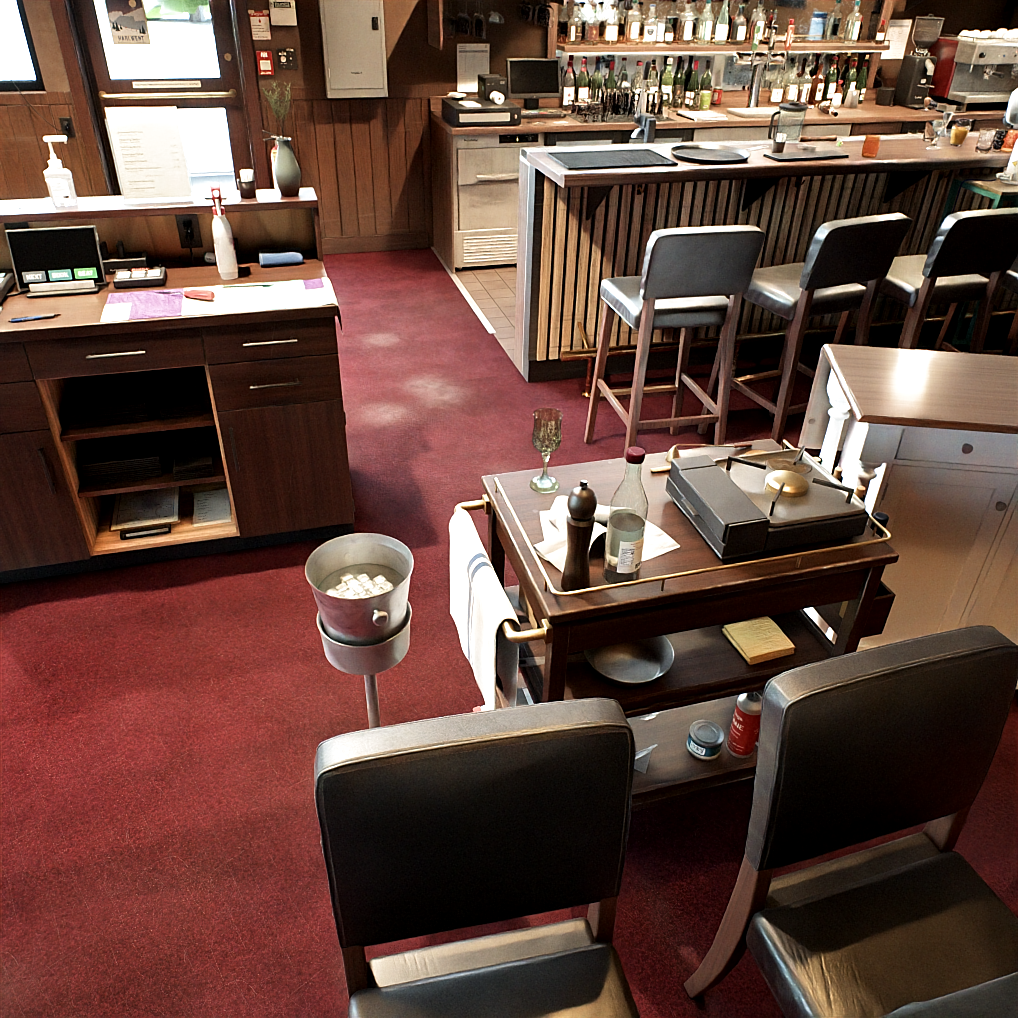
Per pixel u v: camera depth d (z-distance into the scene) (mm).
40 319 2423
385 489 3411
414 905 1251
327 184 5696
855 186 4167
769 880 1426
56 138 2567
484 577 1751
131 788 2192
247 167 5664
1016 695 2538
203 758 2277
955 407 2104
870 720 1300
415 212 5957
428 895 1246
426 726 1183
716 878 2016
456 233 5533
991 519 2216
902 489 2199
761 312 4440
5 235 2727
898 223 3048
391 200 5868
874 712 1298
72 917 1902
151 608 2778
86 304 2528
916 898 1468
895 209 4301
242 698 2459
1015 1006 1060
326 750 1155
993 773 2294
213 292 2557
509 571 2984
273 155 5373
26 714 2391
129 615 2747
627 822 1278
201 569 2955
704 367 4473
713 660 1966
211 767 2253
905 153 3953
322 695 2476
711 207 4015
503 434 3814
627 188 3850
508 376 4326
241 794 2184
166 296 2596
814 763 1301
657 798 2031
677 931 1906
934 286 3280
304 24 5163
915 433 2109
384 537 1739
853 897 1470
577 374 4321
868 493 2283
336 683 2517
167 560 2993
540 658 1882
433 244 6116
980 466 2137
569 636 1656
